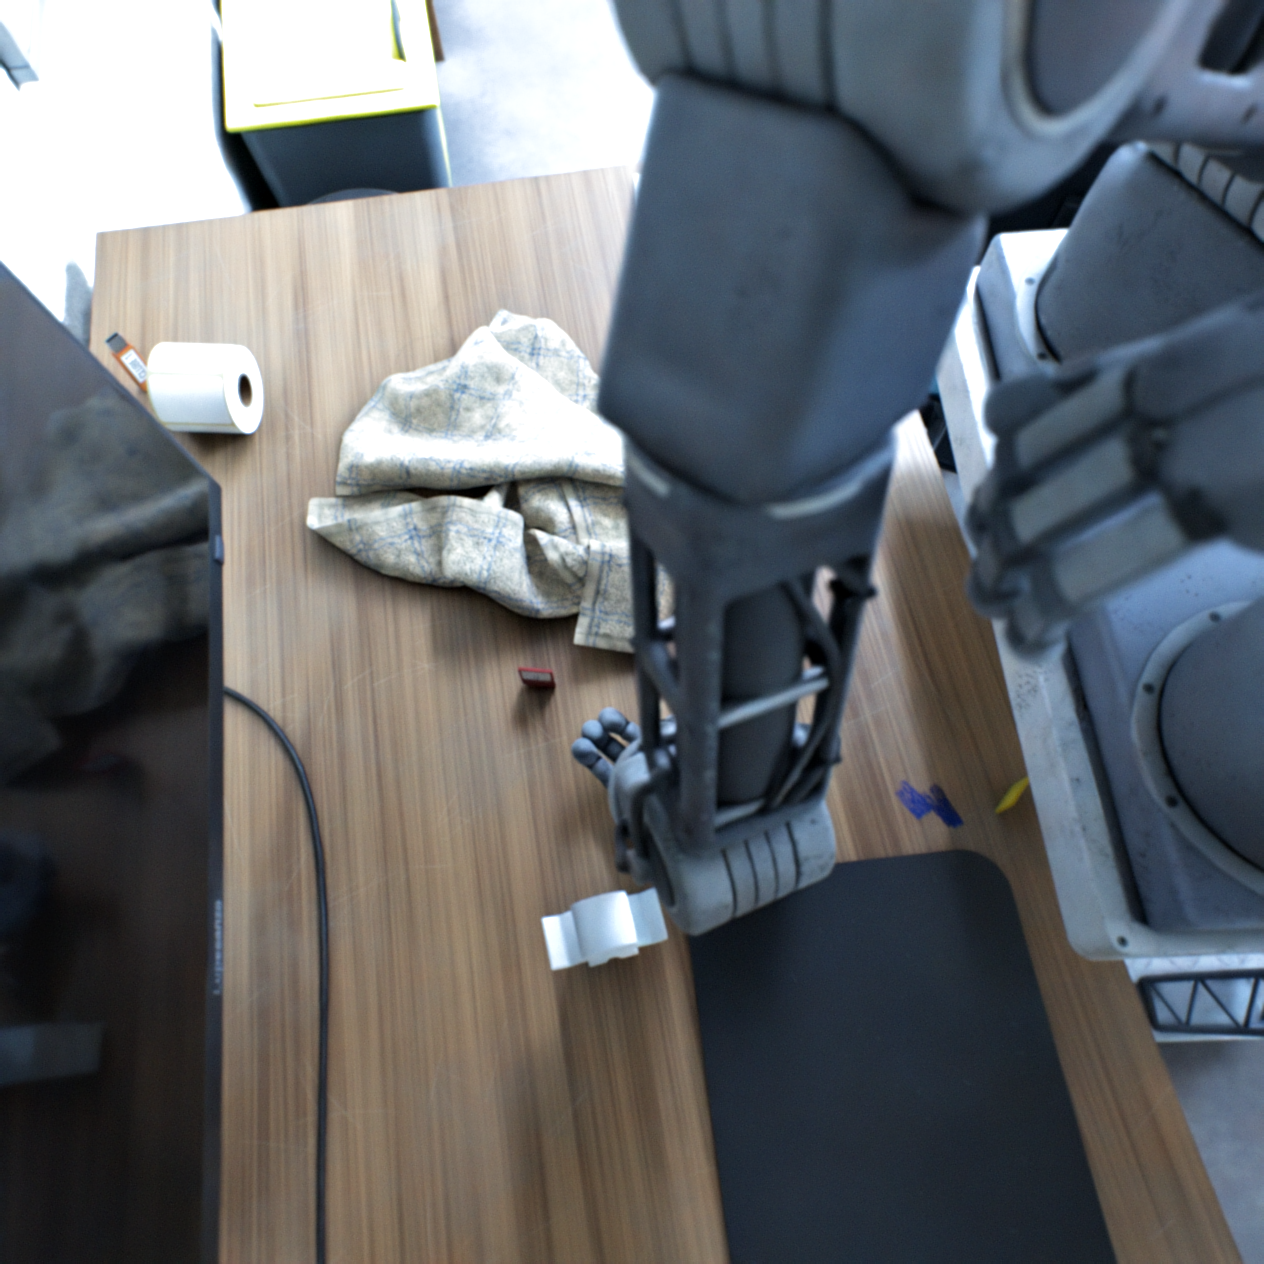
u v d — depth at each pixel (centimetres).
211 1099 41.3
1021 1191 52.9
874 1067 55.4
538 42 202.0
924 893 59.3
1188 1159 53.9
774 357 19.8
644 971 57.9
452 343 77.5
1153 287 48.9
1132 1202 53.0
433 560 67.4
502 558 64.3
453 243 81.8
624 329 22.8
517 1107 55.0
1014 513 22.7
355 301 79.3
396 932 58.9
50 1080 31.9
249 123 131.3
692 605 25.4
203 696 47.5
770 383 20.1
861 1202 52.7
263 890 60.0
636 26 20.0
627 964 58.0
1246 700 41.1
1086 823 48.2
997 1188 53.0
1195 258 47.4
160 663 44.0
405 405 72.6
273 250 81.6
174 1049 39.2
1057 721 50.4
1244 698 41.1
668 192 20.8
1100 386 21.2
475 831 61.4
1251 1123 119.9
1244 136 28.6
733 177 19.4
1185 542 19.2
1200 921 42.6
